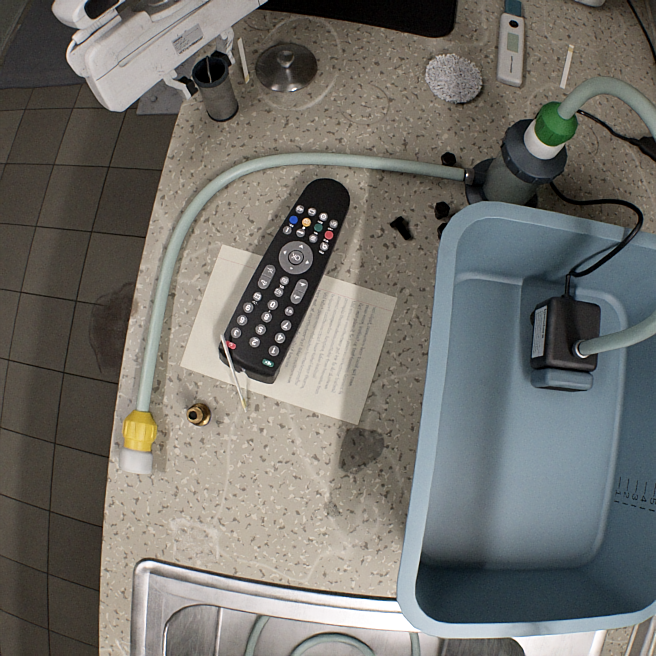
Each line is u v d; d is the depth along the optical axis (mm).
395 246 536
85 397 1379
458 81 558
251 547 492
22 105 1520
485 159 552
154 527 493
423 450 380
